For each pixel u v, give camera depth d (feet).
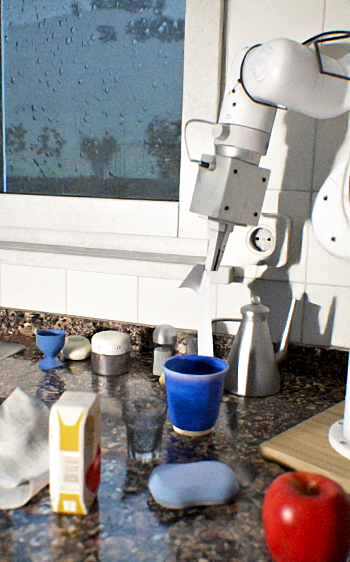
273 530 1.538
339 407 2.585
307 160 3.053
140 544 1.652
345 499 1.535
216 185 2.555
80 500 1.765
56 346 3.100
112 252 3.655
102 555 1.598
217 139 2.603
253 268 3.235
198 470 1.936
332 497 1.518
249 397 2.807
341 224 1.827
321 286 3.124
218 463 1.988
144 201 3.626
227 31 3.368
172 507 1.817
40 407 2.232
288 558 1.507
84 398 1.806
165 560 1.586
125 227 3.689
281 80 2.260
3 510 1.796
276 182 3.124
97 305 3.602
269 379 2.825
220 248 2.720
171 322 3.450
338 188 1.834
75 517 1.772
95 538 1.672
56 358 3.170
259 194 2.684
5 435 2.101
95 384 2.913
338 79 2.383
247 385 2.806
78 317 3.595
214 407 2.348
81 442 1.733
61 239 3.941
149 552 1.618
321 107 2.427
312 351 3.126
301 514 1.490
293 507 1.503
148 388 2.882
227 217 2.581
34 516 1.770
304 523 1.483
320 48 2.952
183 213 3.544
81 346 3.275
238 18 3.066
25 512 1.789
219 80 3.382
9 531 1.692
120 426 2.431
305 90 2.326
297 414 2.620
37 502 1.846
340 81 2.390
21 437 2.116
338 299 3.104
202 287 2.885
